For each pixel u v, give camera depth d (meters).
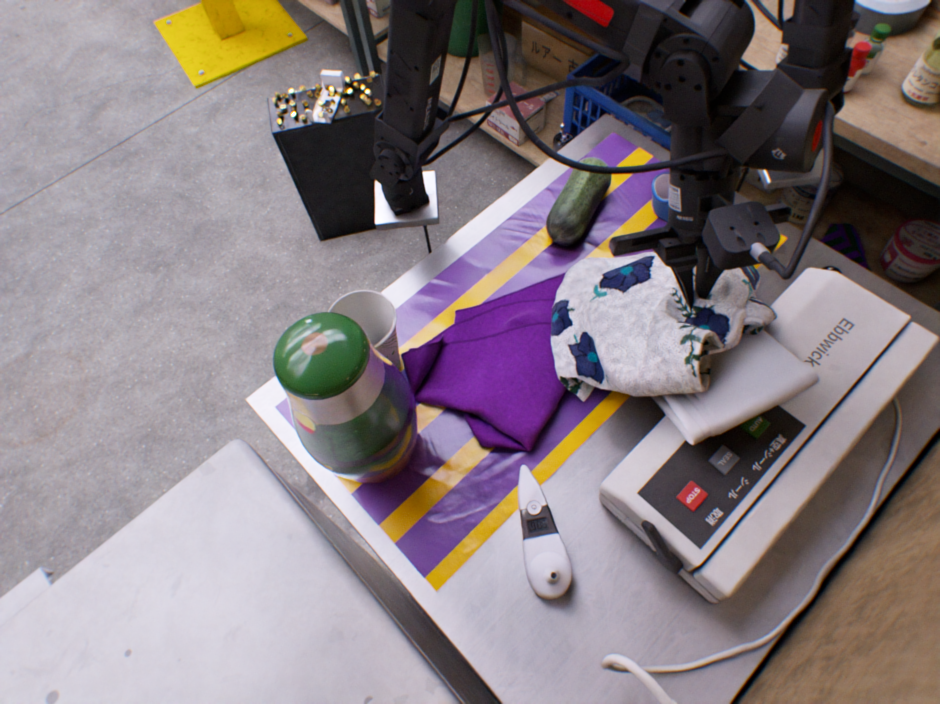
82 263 1.989
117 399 1.748
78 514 1.597
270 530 0.692
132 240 2.022
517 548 0.666
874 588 0.520
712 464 0.623
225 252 1.974
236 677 0.625
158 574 0.678
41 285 1.957
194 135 2.238
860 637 0.469
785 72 0.778
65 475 1.650
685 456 0.630
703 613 0.625
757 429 0.636
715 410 0.594
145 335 1.844
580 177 0.842
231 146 2.200
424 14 0.579
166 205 2.085
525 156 1.828
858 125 0.988
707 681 0.598
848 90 1.014
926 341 0.679
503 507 0.687
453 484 0.703
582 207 0.823
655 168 0.515
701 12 0.465
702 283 0.633
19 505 1.619
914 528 0.548
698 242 0.599
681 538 0.594
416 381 0.752
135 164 2.186
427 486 0.704
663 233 0.596
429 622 1.346
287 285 1.898
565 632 0.625
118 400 1.746
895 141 0.967
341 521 1.544
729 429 0.641
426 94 0.677
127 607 0.664
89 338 1.851
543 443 0.719
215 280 1.924
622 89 1.892
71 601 0.671
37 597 0.678
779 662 0.581
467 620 0.636
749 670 0.600
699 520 0.600
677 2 0.460
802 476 0.618
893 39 1.075
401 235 1.963
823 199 0.454
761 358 0.617
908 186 1.645
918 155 0.951
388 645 0.630
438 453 0.721
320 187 1.785
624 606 0.633
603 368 0.687
